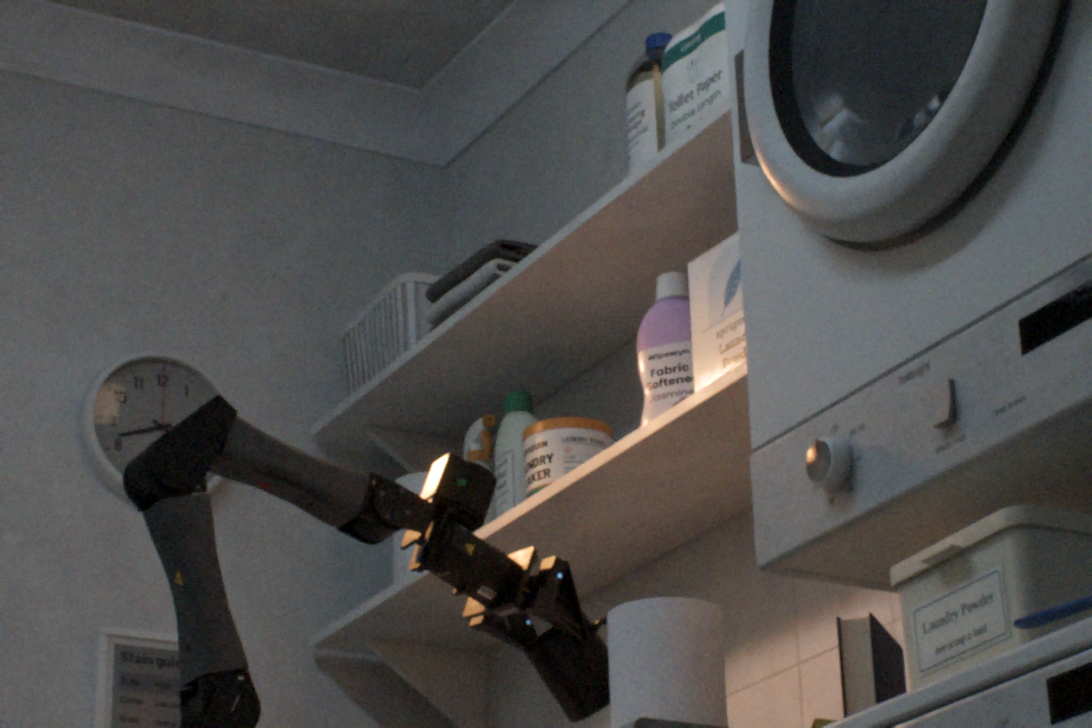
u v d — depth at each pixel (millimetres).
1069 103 2116
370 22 4185
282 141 4332
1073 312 2059
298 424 4155
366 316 4068
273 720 3950
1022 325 2114
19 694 3765
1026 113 2178
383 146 4417
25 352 3963
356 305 4289
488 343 3798
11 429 3907
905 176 2222
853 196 2284
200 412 2740
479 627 2953
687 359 3349
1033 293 2110
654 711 2721
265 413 4132
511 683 3952
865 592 3178
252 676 3958
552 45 4153
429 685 3974
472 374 3907
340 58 4291
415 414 4052
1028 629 2022
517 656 3950
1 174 4051
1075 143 2100
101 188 4130
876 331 2303
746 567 3429
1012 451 2124
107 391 3981
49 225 4061
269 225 4261
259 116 4313
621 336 3788
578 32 4091
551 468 3560
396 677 4080
